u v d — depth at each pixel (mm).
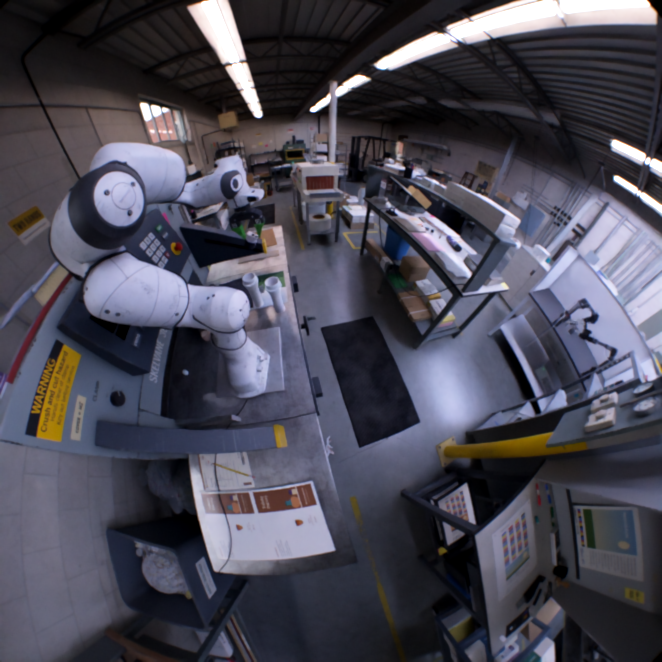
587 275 684
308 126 4564
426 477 1102
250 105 2194
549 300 1130
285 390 640
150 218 389
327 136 3080
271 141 4835
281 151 5360
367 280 2282
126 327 296
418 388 1539
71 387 134
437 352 1738
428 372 1621
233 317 364
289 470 490
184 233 675
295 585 569
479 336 1856
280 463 501
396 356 1716
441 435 1290
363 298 2108
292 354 717
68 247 60
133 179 86
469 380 1556
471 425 1305
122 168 67
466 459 1135
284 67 986
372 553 758
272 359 693
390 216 1526
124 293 147
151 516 578
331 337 1814
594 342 512
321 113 4099
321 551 322
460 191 738
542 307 1041
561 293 1113
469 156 2770
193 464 459
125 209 90
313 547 330
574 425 252
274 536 346
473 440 1223
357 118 4405
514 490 610
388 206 1709
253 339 739
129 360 289
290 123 4300
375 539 835
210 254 839
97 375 213
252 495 422
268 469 487
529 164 1383
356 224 2996
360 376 1603
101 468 419
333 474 1164
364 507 1005
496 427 924
